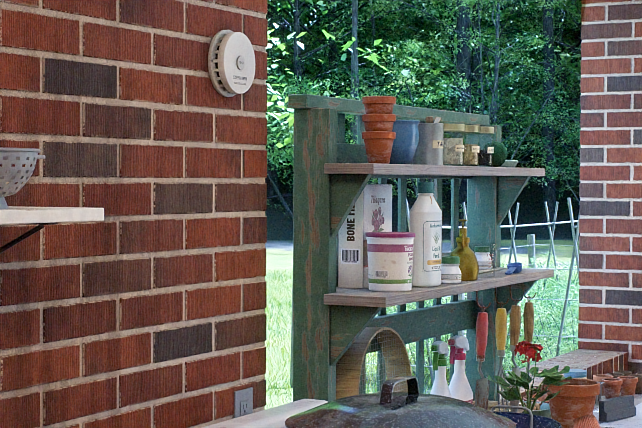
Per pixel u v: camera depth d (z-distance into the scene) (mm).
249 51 2884
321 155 3057
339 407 2177
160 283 2673
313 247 3071
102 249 2510
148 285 2638
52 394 2392
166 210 2687
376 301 2970
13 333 2301
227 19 2870
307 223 3077
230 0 2879
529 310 3819
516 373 3734
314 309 3073
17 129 2302
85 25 2458
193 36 2766
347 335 3046
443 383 3606
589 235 5613
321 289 3064
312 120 3066
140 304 2616
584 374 4705
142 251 2618
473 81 48445
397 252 3091
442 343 3598
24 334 2325
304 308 3085
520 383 3420
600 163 5586
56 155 2392
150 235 2640
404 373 3429
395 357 3435
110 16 2522
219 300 2859
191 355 2774
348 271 3209
